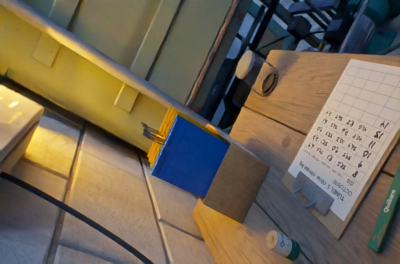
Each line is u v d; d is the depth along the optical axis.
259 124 0.725
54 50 0.793
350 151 0.467
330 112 0.534
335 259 0.427
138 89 0.843
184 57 0.905
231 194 0.611
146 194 0.801
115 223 0.580
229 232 0.660
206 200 0.596
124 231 0.574
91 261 0.449
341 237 0.431
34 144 0.681
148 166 1.030
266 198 0.599
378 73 0.480
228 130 1.010
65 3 0.780
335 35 1.385
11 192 0.487
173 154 0.543
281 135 0.636
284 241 0.468
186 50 0.903
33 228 0.442
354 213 0.426
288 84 0.686
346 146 0.477
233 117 2.393
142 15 0.847
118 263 0.490
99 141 0.968
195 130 0.550
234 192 0.612
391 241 0.375
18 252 0.390
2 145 0.392
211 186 0.593
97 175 0.729
